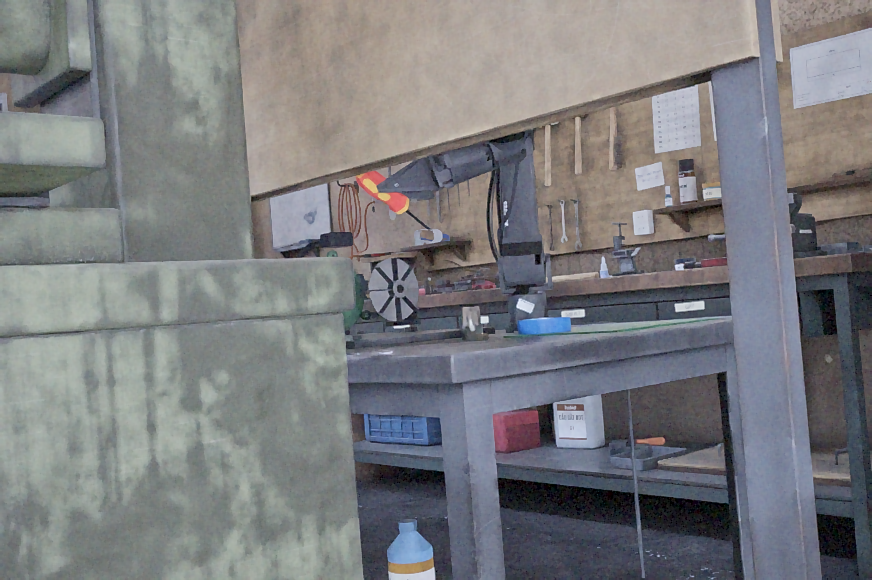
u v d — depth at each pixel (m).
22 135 0.614
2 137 0.605
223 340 0.786
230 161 0.983
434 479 4.516
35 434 0.683
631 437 1.562
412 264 4.952
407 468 4.898
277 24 1.089
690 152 3.642
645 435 3.895
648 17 0.709
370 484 4.517
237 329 0.795
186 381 0.762
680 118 3.668
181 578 0.747
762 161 0.655
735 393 1.325
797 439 0.649
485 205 4.491
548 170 4.107
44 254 0.745
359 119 0.981
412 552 1.651
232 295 0.783
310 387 0.838
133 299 0.727
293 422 0.824
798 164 3.318
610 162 3.867
